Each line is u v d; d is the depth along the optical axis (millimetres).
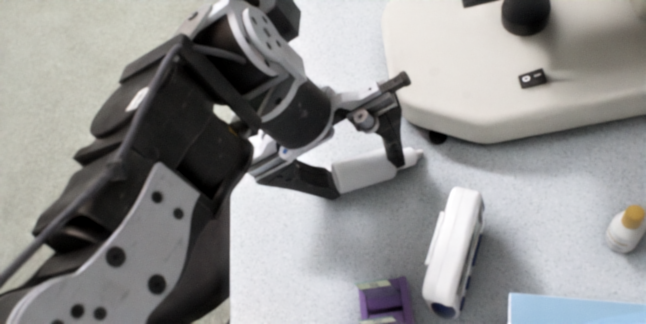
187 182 325
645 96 481
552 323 396
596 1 527
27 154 1753
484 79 520
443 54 544
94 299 257
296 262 541
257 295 536
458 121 515
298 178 514
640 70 485
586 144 520
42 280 313
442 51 546
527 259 488
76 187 311
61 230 286
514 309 406
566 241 486
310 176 533
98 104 1772
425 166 551
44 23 2020
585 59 503
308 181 526
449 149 553
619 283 461
